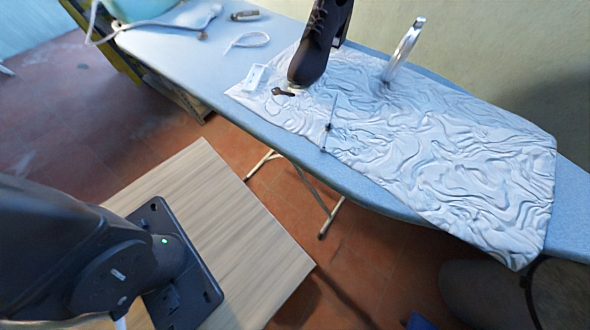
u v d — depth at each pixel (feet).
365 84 1.189
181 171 0.969
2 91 5.283
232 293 0.718
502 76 1.385
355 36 1.818
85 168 4.093
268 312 0.690
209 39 1.448
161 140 4.438
